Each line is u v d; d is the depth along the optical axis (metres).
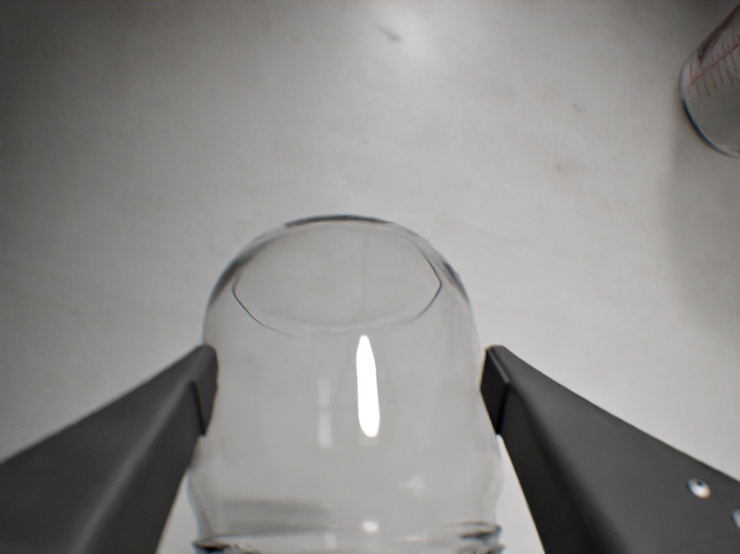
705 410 0.333
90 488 0.063
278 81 0.313
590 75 0.340
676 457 0.071
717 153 0.350
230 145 0.306
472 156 0.324
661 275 0.335
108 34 0.302
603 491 0.065
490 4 0.335
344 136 0.315
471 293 0.317
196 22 0.309
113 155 0.297
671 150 0.344
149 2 0.307
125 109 0.300
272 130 0.310
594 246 0.330
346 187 0.313
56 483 0.063
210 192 0.303
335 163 0.313
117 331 0.290
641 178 0.339
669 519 0.058
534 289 0.322
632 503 0.062
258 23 0.314
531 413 0.087
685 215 0.341
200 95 0.306
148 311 0.293
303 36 0.317
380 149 0.317
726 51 0.274
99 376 0.287
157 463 0.076
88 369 0.286
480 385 0.117
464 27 0.331
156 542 0.073
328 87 0.316
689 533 0.055
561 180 0.331
